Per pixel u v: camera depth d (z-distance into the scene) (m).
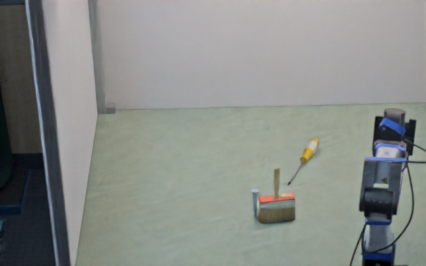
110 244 3.242
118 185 3.493
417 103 3.875
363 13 3.703
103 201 3.423
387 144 2.913
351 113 3.828
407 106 3.860
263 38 3.746
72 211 3.136
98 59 3.754
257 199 3.415
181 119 3.817
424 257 3.163
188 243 3.239
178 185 3.487
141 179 3.518
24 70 4.702
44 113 2.614
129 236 3.272
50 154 2.673
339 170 3.538
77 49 3.335
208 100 3.867
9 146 4.706
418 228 3.277
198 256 3.187
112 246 3.234
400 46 3.767
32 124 4.838
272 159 3.599
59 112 2.921
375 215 2.766
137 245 3.236
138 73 3.810
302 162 3.552
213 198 3.424
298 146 3.660
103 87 3.802
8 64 4.687
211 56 3.779
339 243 3.224
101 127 3.784
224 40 3.749
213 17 3.705
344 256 3.174
